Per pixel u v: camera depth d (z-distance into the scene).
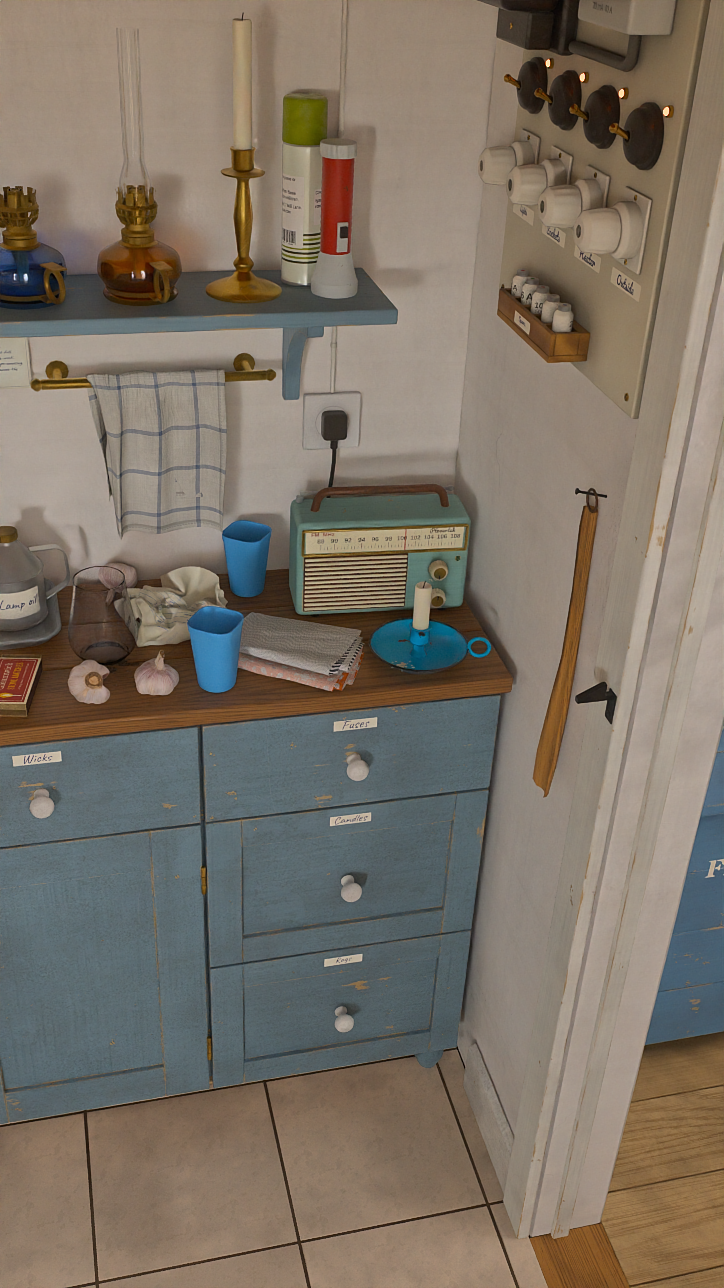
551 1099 1.739
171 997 1.881
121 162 1.573
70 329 1.478
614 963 1.595
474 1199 1.968
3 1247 1.868
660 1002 2.096
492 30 1.593
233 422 1.794
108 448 1.711
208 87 1.550
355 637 1.739
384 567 1.778
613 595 1.359
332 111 1.599
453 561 1.794
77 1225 1.903
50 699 1.614
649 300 1.217
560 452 1.522
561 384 1.500
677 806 1.484
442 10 1.566
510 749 1.796
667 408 1.201
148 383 1.671
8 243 1.482
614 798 1.461
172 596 1.796
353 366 1.791
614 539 1.396
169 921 1.797
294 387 1.762
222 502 1.774
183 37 1.514
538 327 1.376
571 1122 1.780
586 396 1.434
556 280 1.430
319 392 1.800
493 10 1.581
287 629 1.756
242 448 1.818
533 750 1.706
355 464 1.876
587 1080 1.717
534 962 1.782
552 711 1.576
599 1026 1.658
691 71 1.104
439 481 1.925
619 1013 1.671
